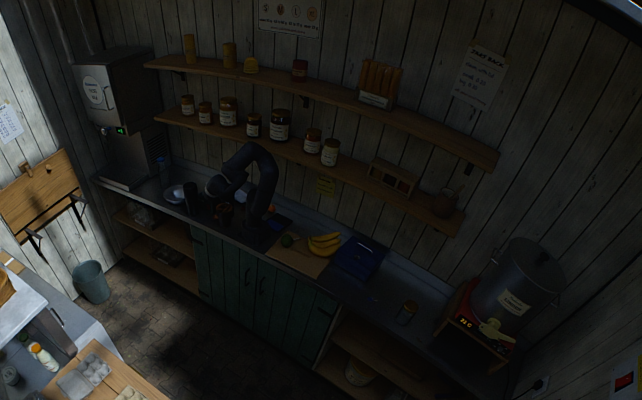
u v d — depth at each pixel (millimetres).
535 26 404
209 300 2427
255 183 1785
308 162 1268
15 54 1178
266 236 1667
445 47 660
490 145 823
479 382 1282
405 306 1335
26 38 1148
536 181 786
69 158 1890
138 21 1224
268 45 1043
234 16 992
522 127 690
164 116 1557
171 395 2358
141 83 1466
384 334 1850
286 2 832
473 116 788
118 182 1971
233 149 1673
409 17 647
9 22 1022
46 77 1396
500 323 1083
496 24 485
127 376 1465
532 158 740
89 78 1383
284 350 2252
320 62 990
